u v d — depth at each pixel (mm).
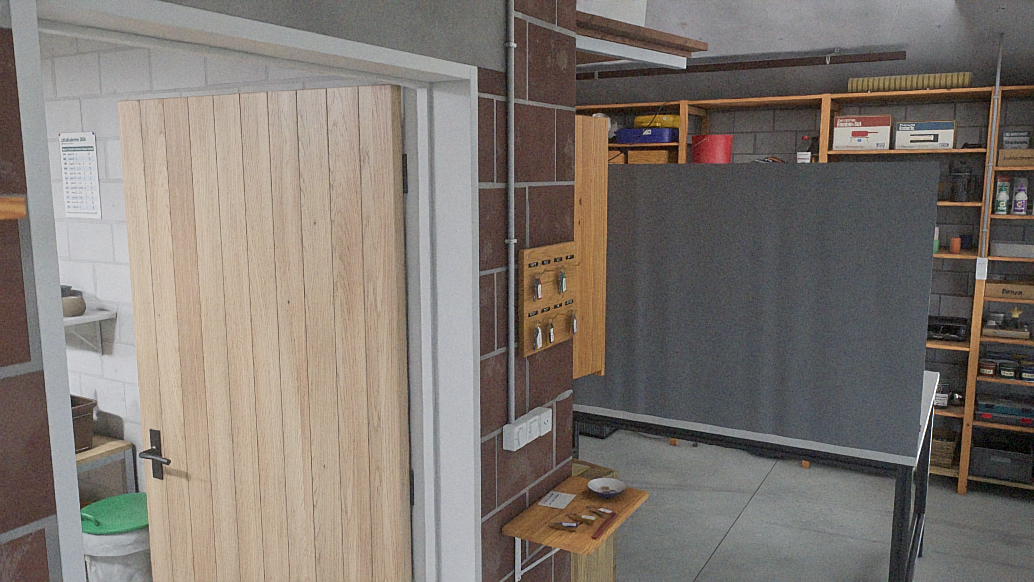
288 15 1285
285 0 1277
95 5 1007
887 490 4639
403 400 1932
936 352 5011
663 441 5488
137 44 1189
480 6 1765
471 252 1809
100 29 1127
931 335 4671
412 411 1954
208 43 1257
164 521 2382
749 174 2773
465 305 1836
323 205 1939
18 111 936
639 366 3073
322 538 2091
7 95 924
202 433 2252
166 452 2335
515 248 1980
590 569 2713
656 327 3021
